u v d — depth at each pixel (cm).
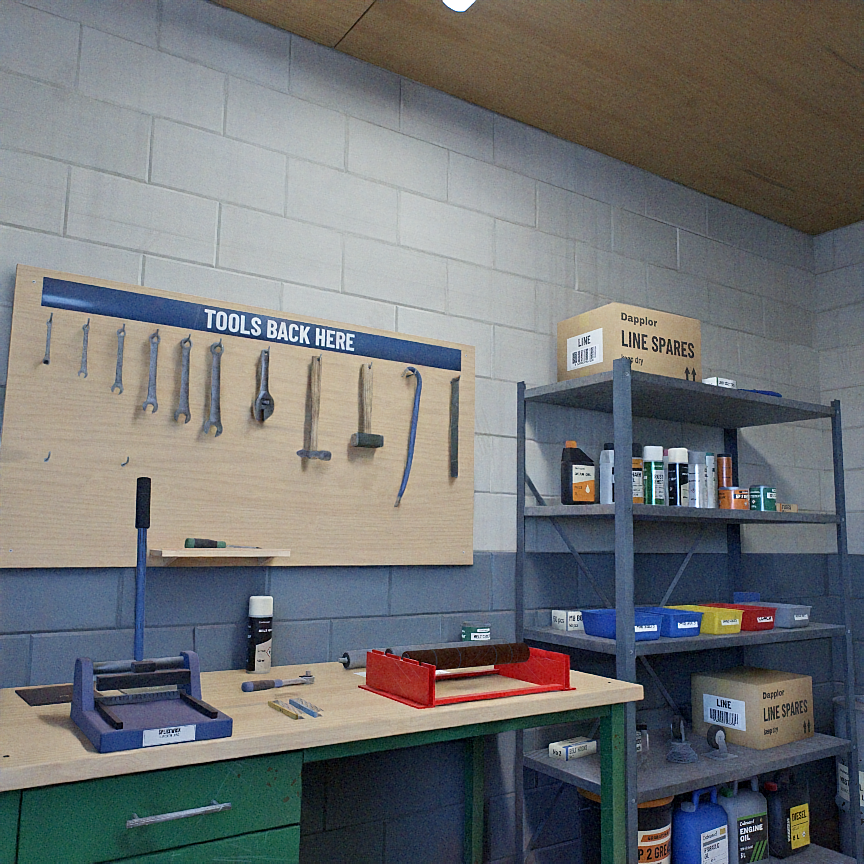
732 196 355.7
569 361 273.9
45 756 129.9
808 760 271.1
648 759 259.3
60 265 201.5
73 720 153.2
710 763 256.0
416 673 175.5
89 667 152.2
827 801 359.4
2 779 122.9
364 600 239.8
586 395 268.9
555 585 282.4
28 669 188.9
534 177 296.9
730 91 272.5
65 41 207.5
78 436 196.9
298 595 228.2
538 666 200.9
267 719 158.3
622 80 267.1
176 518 208.2
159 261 215.5
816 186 344.2
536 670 201.4
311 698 179.1
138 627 161.4
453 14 234.8
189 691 160.4
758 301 368.1
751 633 264.3
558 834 272.0
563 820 273.8
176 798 140.9
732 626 262.2
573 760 256.6
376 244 254.8
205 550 199.7
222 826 144.9
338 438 236.9
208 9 230.6
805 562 368.2
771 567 353.5
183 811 137.5
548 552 282.7
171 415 210.1
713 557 332.2
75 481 195.5
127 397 204.3
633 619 230.6
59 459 194.0
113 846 134.5
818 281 395.9
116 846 134.8
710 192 352.0
